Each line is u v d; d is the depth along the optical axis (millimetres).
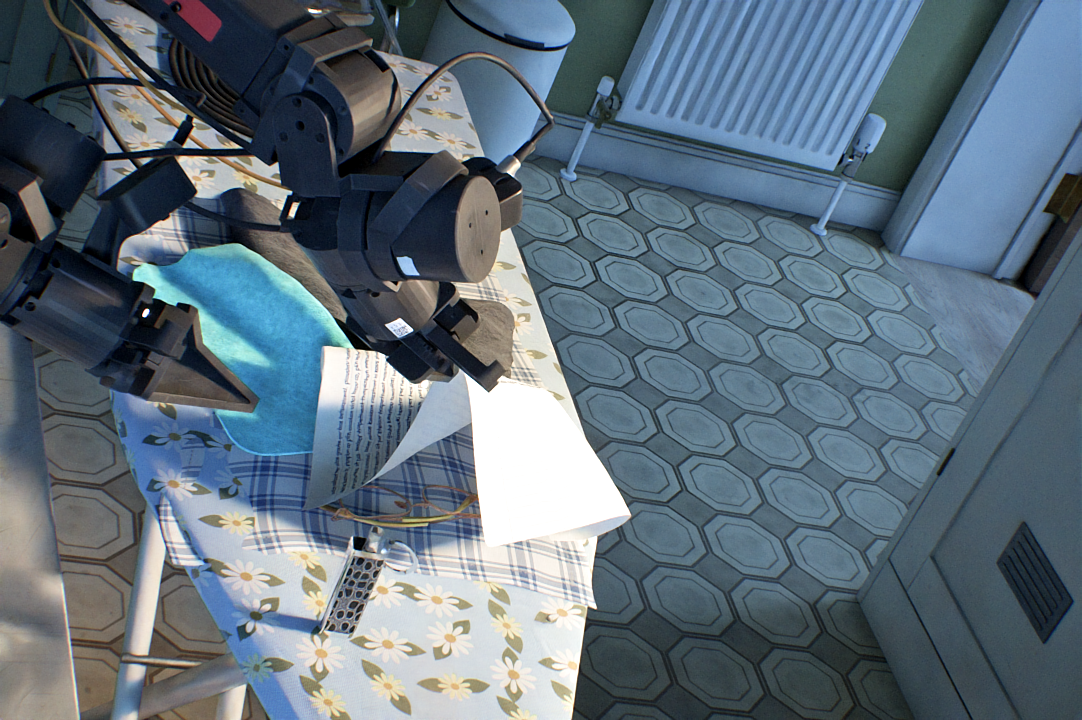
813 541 3147
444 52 3513
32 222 1064
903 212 4141
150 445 1311
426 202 1092
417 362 1217
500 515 1296
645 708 2662
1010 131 4017
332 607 1208
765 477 3251
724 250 3880
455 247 1088
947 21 3954
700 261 3804
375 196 1107
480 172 1216
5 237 1033
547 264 3570
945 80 4041
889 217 4211
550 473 1333
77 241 3077
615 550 2930
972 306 4077
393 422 1385
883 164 4140
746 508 3154
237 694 1825
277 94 1092
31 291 1102
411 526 1337
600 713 2620
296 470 1345
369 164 1119
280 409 1392
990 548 2774
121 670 1790
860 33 3821
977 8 3950
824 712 2799
